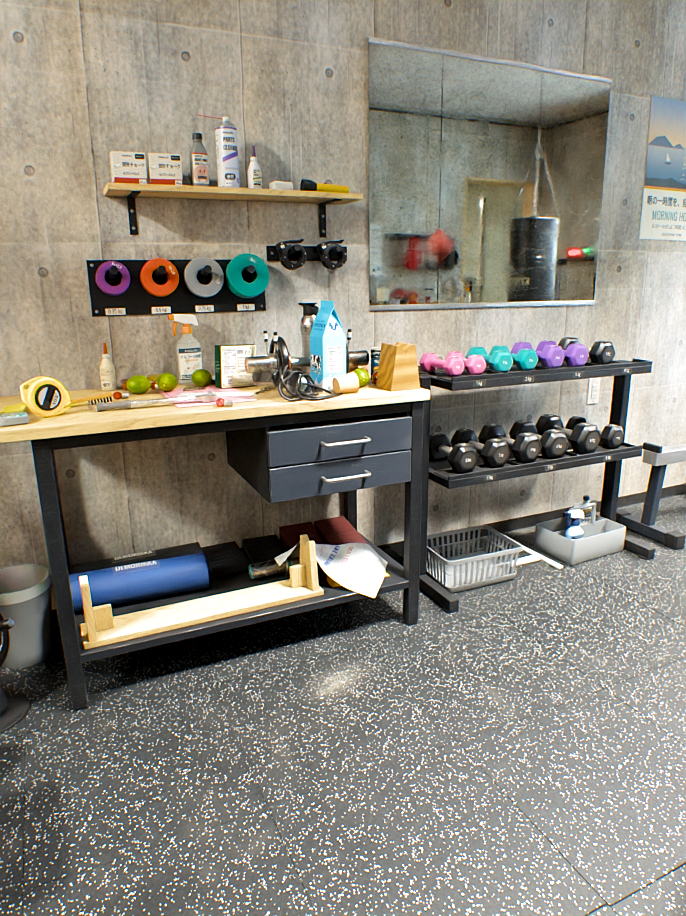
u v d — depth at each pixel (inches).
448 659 76.69
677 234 115.44
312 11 79.74
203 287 80.99
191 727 65.23
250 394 73.48
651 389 122.50
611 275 111.26
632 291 114.27
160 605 76.58
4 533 79.57
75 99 71.37
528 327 106.31
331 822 53.41
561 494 119.01
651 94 105.47
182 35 74.30
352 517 98.18
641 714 66.19
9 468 78.01
